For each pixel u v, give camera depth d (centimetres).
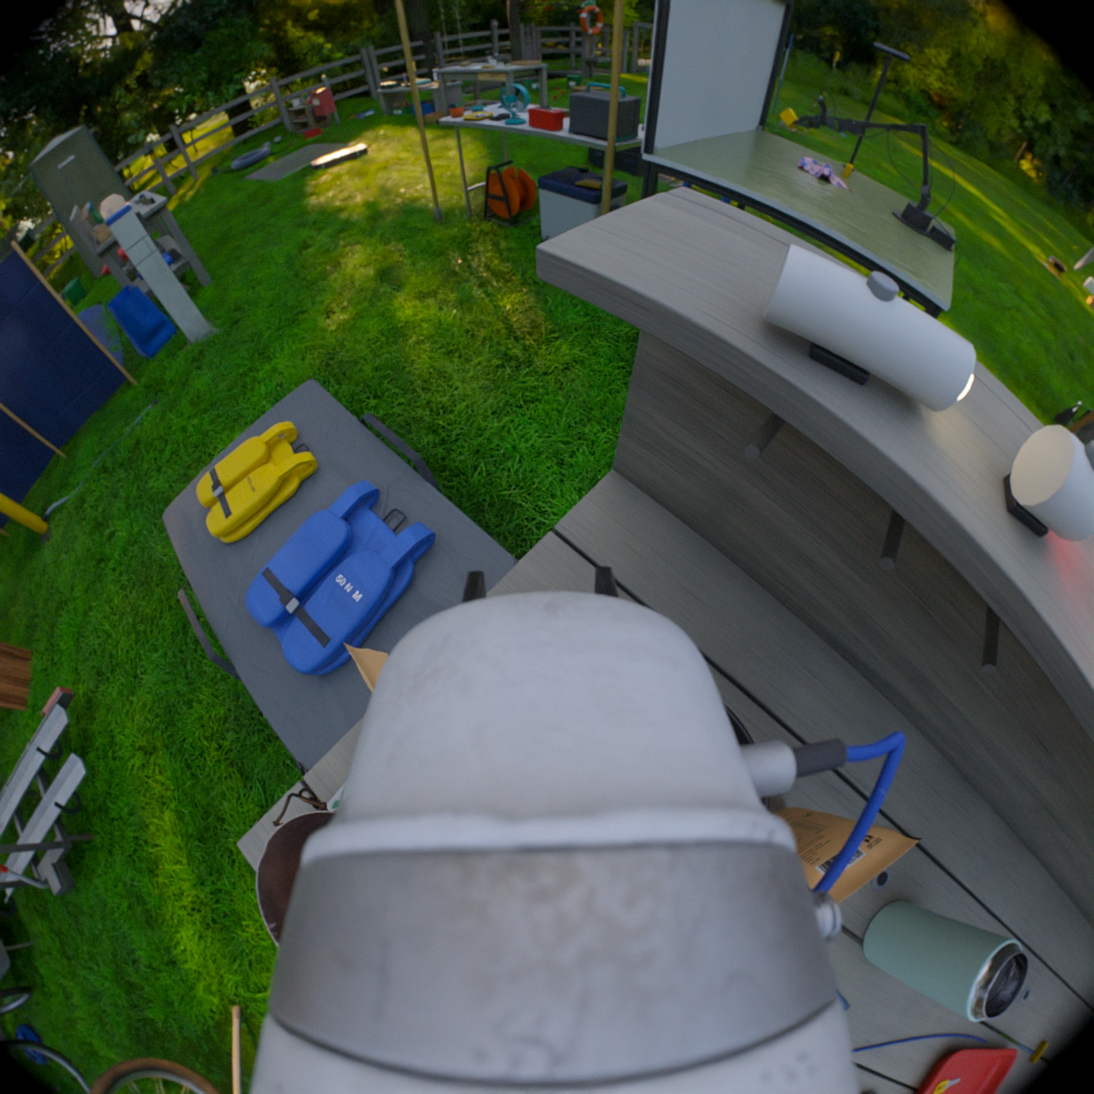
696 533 43.0
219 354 182.7
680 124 109.7
